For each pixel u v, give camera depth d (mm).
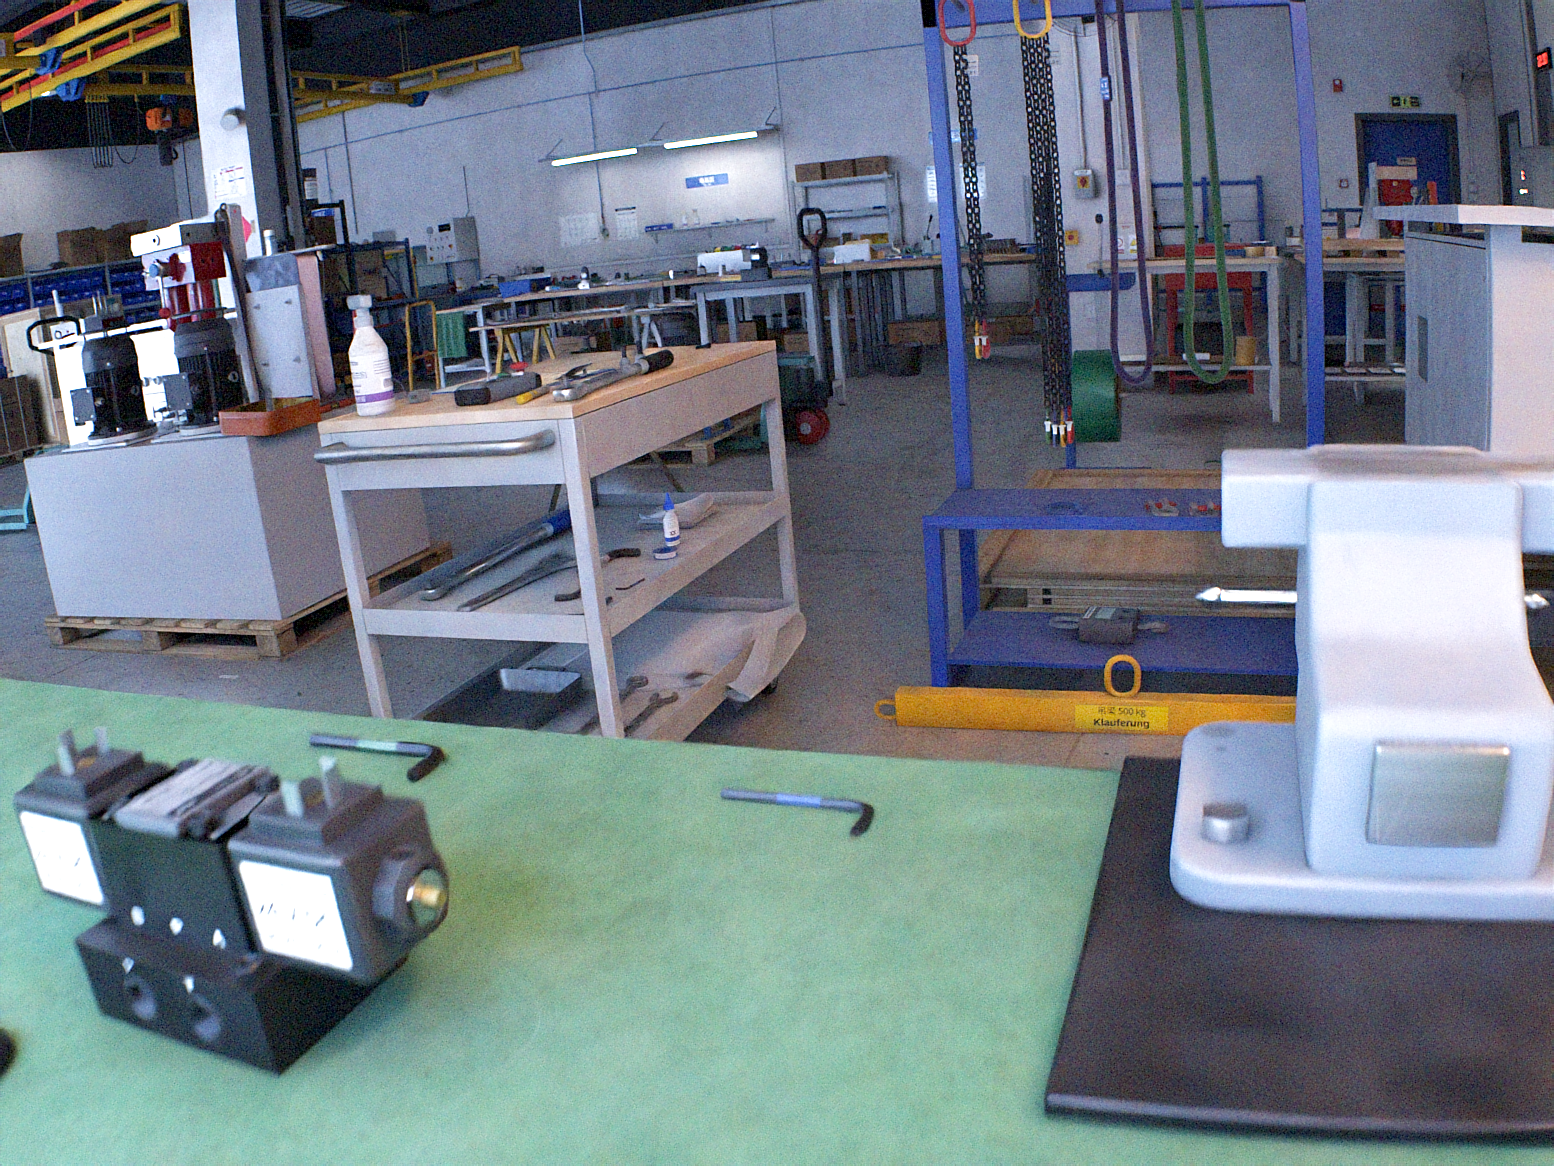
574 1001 377
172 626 3695
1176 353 6991
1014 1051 332
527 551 2659
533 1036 360
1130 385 7388
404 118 15806
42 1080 339
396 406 2226
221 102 9196
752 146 14243
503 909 437
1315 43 11579
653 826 493
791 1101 322
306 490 3690
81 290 15838
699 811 502
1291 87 11836
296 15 15268
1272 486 417
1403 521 393
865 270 9068
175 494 3579
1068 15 2546
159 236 3711
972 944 388
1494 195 11347
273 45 9352
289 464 3608
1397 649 377
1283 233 12374
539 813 513
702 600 3041
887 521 4554
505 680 2586
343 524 2175
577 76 14741
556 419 1945
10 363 10959
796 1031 353
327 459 2020
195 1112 326
